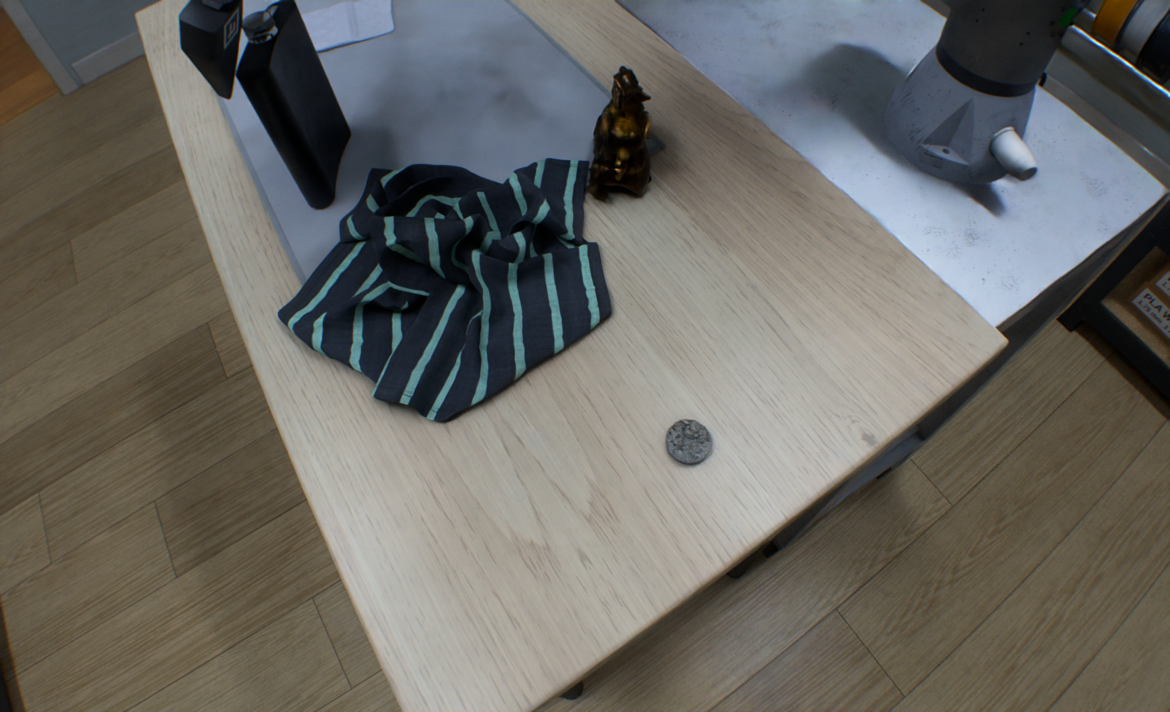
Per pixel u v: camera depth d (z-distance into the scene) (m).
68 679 1.039
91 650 1.067
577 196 0.490
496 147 0.521
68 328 1.441
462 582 0.353
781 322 0.430
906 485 1.175
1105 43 1.459
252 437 1.279
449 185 0.467
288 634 1.083
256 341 0.440
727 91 0.606
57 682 1.035
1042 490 1.153
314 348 0.423
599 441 0.392
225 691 1.035
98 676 1.044
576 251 0.452
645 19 0.670
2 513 1.205
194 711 1.017
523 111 0.542
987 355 0.411
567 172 0.501
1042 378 1.271
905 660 1.023
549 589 0.350
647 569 0.353
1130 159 0.549
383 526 0.371
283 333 0.442
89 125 1.839
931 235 0.509
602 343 0.427
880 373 0.408
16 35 2.213
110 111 1.866
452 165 0.483
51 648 1.066
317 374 0.424
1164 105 1.400
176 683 1.041
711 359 0.418
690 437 0.386
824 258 0.455
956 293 0.436
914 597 1.073
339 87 0.572
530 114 0.540
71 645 1.071
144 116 1.836
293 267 0.472
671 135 0.525
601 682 1.032
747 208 0.482
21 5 1.648
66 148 1.791
